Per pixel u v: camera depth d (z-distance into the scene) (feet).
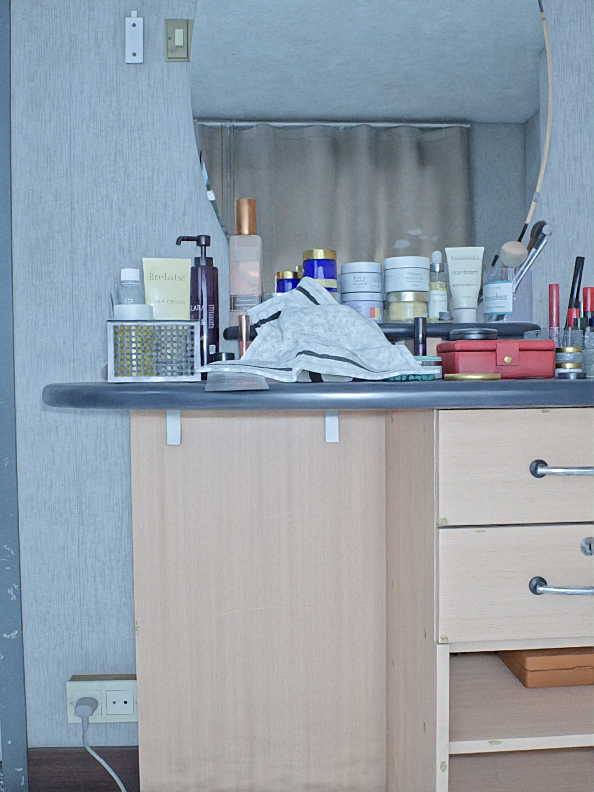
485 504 2.988
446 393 2.753
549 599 3.016
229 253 4.231
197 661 4.150
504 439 2.983
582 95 4.304
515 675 3.690
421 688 3.295
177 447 4.103
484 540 2.993
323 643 4.184
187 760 4.167
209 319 3.970
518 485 2.993
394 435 3.881
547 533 3.006
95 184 4.178
